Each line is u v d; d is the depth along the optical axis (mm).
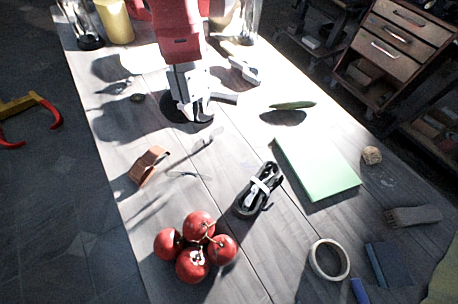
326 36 2067
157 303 402
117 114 641
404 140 1740
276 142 640
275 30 2190
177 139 612
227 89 748
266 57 879
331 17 1865
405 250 500
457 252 507
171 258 409
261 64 849
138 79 733
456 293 459
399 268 450
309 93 779
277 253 470
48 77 1749
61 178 1294
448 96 2130
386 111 1916
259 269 449
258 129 661
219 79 774
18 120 1493
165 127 631
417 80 1482
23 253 1065
